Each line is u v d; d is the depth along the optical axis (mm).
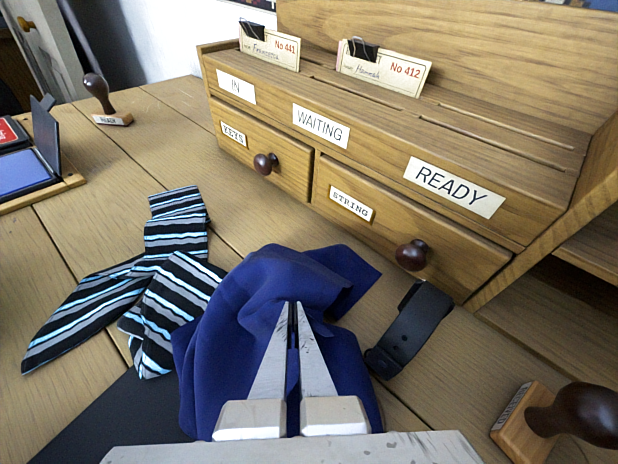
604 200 140
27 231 286
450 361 218
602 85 204
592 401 137
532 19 210
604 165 148
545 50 214
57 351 202
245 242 291
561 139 211
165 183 352
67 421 179
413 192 217
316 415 63
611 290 263
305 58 325
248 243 290
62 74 733
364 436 51
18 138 373
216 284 246
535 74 225
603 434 132
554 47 210
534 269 276
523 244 180
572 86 215
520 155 197
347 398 68
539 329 232
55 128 303
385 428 185
